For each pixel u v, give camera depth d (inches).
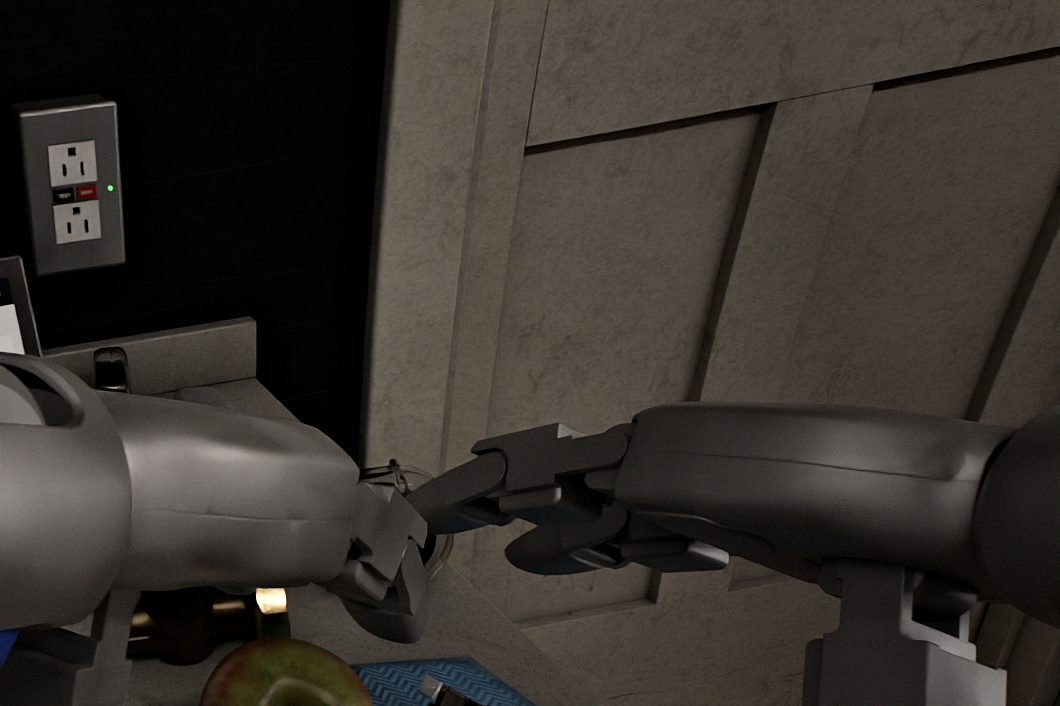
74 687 8.75
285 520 8.93
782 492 11.42
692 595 52.28
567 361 45.29
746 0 39.45
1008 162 45.72
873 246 46.13
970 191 45.95
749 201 43.22
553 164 41.07
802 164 42.98
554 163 41.06
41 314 32.15
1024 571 10.05
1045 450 10.09
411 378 35.39
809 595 53.86
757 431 11.70
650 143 41.65
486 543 48.78
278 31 30.17
